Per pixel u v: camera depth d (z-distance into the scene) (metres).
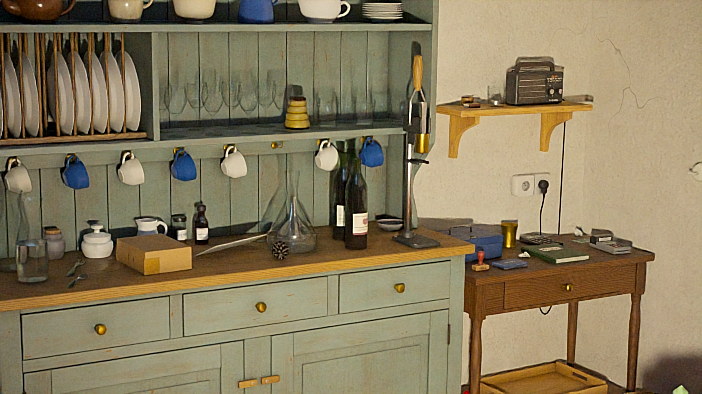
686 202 4.108
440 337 3.750
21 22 3.294
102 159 3.533
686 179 4.102
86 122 3.274
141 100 3.396
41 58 3.404
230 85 3.722
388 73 4.007
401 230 3.924
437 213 4.270
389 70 3.999
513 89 4.200
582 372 4.425
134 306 3.192
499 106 4.185
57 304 3.055
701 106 4.010
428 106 3.794
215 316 3.323
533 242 4.343
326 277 3.489
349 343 3.575
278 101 3.818
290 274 3.395
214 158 3.737
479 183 4.345
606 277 4.152
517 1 4.289
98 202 3.566
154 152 3.613
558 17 4.397
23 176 3.338
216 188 3.758
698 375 4.127
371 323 3.604
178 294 3.258
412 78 3.869
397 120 3.949
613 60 4.389
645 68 4.240
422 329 3.708
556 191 4.541
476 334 3.905
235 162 3.671
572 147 4.544
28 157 3.418
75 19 3.435
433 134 3.807
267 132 3.565
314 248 3.631
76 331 3.120
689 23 4.028
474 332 3.907
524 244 4.363
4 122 3.171
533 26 4.344
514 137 4.388
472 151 4.302
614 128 4.413
